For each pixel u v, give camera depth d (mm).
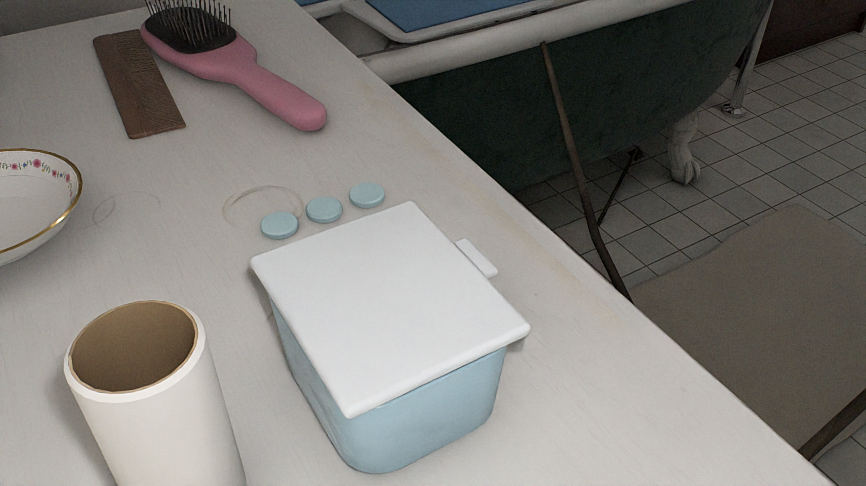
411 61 1076
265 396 366
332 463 339
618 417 359
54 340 392
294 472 335
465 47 1109
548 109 1347
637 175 1880
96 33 663
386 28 1101
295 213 474
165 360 298
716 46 1534
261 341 393
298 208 478
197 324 269
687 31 1430
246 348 390
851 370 1405
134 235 457
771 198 1814
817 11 2305
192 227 463
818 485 333
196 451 276
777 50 2347
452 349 304
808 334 1472
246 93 579
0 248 437
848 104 2156
